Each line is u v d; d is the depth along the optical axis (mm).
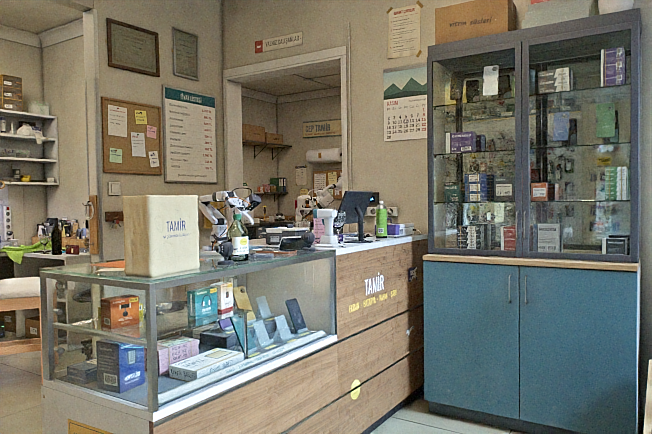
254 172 8052
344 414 2285
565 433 2469
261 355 1870
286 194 8460
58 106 5163
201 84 3771
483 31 2672
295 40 3582
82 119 4954
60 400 1668
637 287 2254
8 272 5026
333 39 3422
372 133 3291
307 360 2044
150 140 3386
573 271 2371
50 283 1700
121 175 3217
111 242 3161
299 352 1998
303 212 5065
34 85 5226
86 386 1634
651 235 2500
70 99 5048
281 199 8519
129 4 3259
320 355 2121
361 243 2496
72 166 5069
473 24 2696
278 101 8464
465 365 2659
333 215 2323
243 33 3837
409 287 2867
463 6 2719
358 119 3342
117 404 1508
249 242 5375
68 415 1647
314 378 2086
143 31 3330
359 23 3313
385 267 2617
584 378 2362
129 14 3259
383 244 2597
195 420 1553
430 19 3059
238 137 4047
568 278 2384
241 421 1724
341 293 2258
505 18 2614
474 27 2694
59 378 1713
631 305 2252
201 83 3771
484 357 2605
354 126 3359
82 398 1602
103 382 1597
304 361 2026
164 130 3478
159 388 1607
